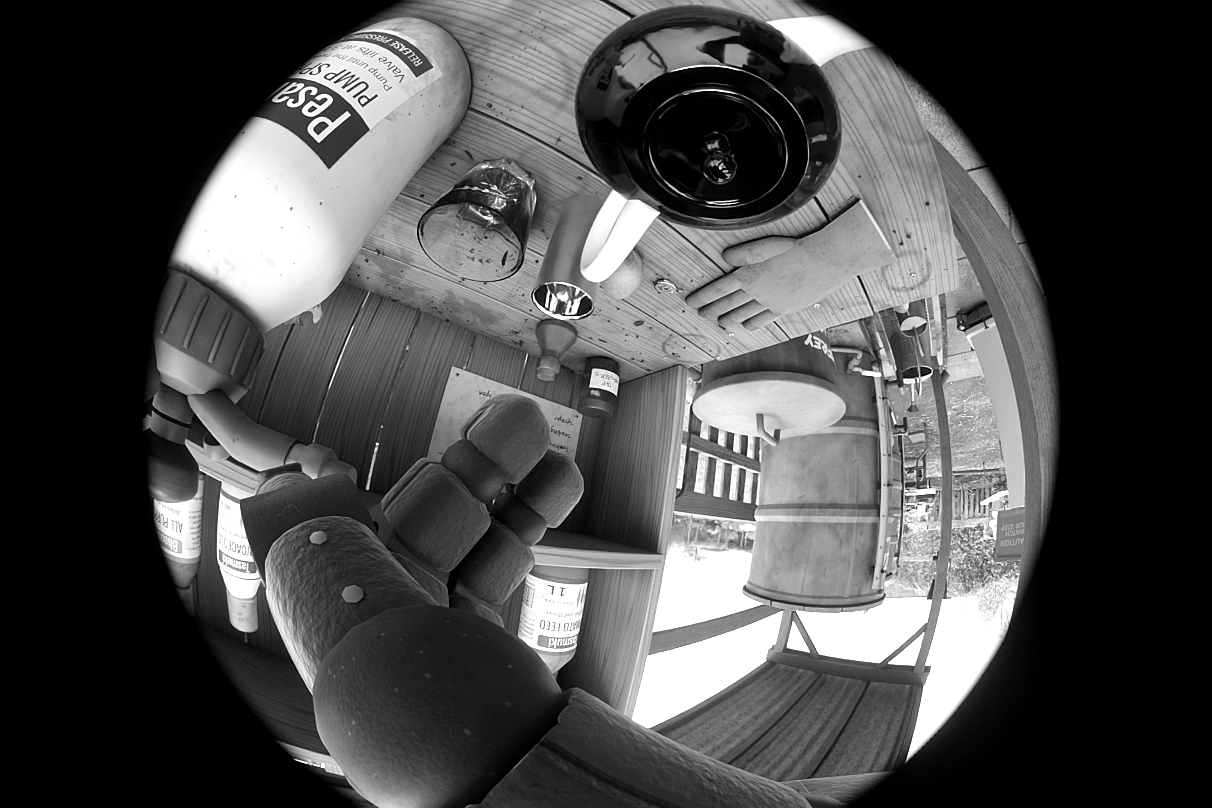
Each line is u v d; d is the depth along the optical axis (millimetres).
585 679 450
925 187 119
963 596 3950
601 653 446
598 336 478
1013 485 593
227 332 65
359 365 403
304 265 90
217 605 177
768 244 237
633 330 447
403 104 91
